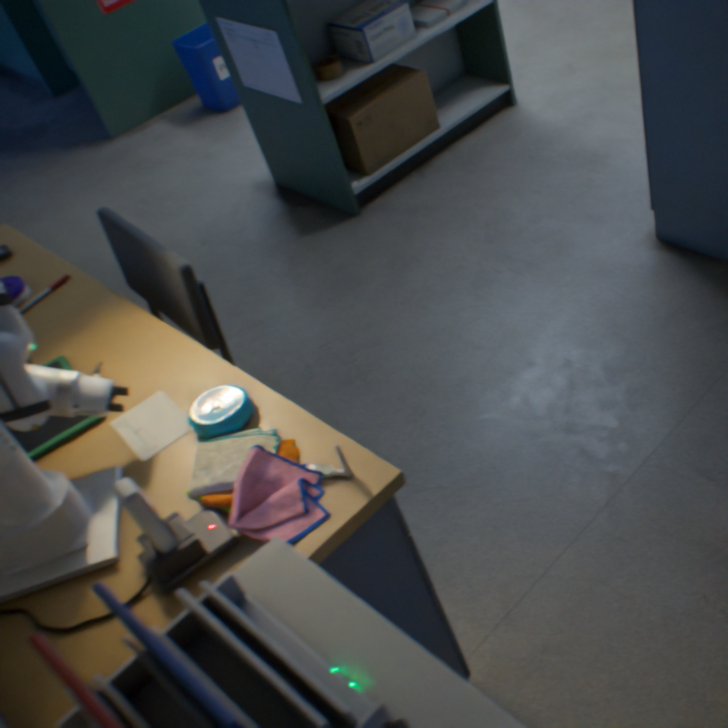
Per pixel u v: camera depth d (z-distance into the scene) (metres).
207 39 4.309
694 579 2.051
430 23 3.410
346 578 1.445
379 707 0.903
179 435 1.576
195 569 1.338
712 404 2.429
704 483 2.242
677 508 2.201
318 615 1.067
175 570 1.324
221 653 1.032
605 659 1.945
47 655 0.851
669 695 1.864
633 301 2.794
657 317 2.721
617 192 3.248
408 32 3.346
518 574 2.139
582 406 2.504
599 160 3.427
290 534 1.365
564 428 2.455
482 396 2.599
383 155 3.445
